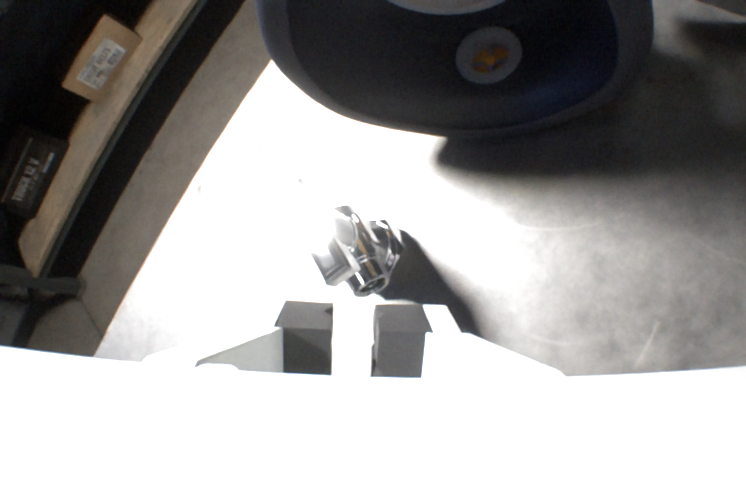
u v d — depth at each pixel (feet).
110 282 5.340
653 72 0.542
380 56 0.601
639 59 0.393
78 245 5.839
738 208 0.469
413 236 0.644
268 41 0.442
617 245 0.526
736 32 0.499
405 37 0.605
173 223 0.863
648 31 0.355
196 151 5.089
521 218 0.584
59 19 5.473
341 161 0.721
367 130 0.713
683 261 0.488
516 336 0.557
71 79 4.577
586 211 0.550
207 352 0.215
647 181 0.523
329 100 0.544
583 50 0.499
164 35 4.698
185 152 5.173
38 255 4.986
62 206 4.921
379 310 0.297
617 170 0.542
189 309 0.800
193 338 0.782
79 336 5.451
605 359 0.506
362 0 0.524
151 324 0.837
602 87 0.455
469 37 0.613
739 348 0.441
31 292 5.952
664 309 0.488
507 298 0.572
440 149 0.653
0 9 3.317
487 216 0.604
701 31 0.521
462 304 0.595
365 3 0.529
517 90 0.578
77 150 5.021
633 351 0.494
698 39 0.521
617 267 0.521
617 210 0.533
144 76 4.757
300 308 0.292
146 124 5.662
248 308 0.742
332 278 0.472
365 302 0.655
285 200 0.513
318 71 0.552
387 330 0.267
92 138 4.910
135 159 5.606
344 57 0.574
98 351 0.898
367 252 0.530
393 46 0.605
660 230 0.506
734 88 0.492
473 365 0.233
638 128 0.539
